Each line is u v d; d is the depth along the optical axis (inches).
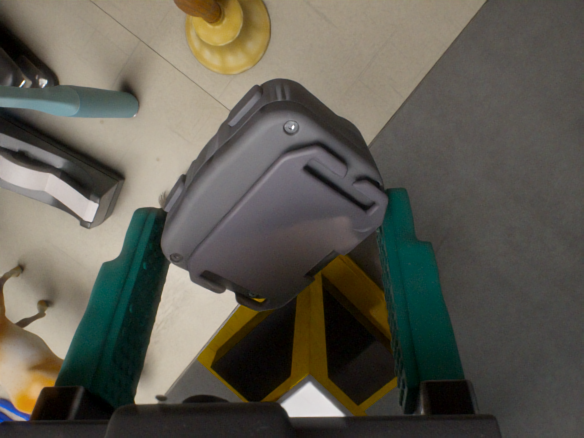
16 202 18.49
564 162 51.00
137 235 5.98
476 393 59.16
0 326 15.78
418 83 16.46
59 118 17.50
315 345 22.24
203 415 2.85
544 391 58.55
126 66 16.87
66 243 18.83
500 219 53.07
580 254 53.62
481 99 49.75
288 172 4.86
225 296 19.06
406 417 3.48
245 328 50.27
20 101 10.59
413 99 50.14
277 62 16.54
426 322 4.50
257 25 15.63
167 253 5.86
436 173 52.10
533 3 47.05
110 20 16.48
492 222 53.21
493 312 56.11
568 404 58.84
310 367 19.81
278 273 5.91
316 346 22.25
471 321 56.58
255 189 4.99
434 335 4.40
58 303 19.57
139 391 20.50
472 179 52.05
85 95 13.15
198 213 5.45
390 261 5.12
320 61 16.45
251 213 5.21
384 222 5.54
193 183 5.34
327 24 16.11
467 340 57.28
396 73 16.41
